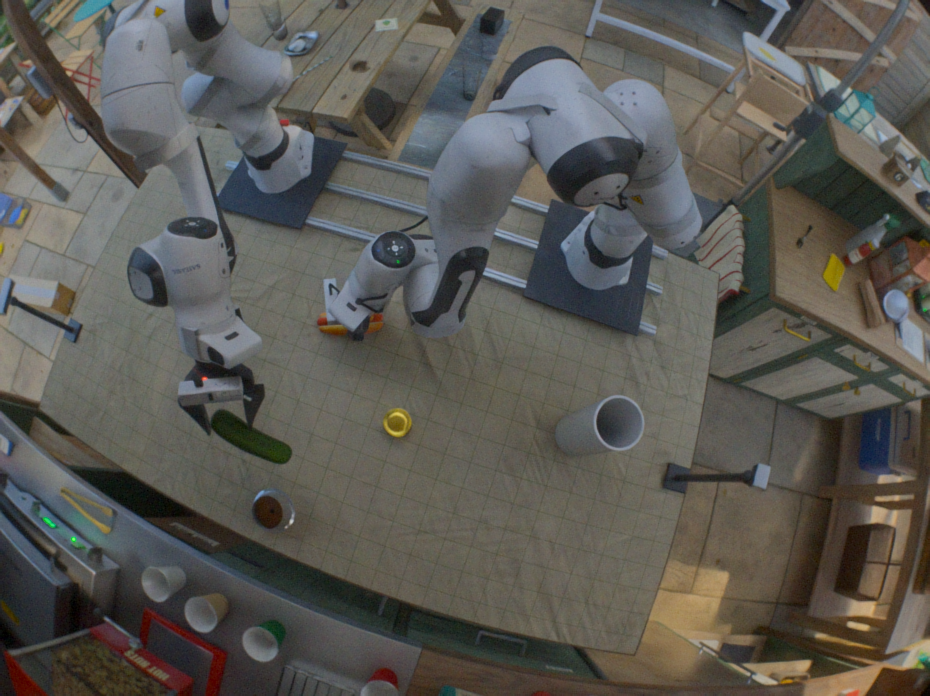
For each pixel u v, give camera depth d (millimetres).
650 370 1003
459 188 505
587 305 1011
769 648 1423
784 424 1884
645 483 932
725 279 1301
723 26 2811
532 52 446
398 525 890
